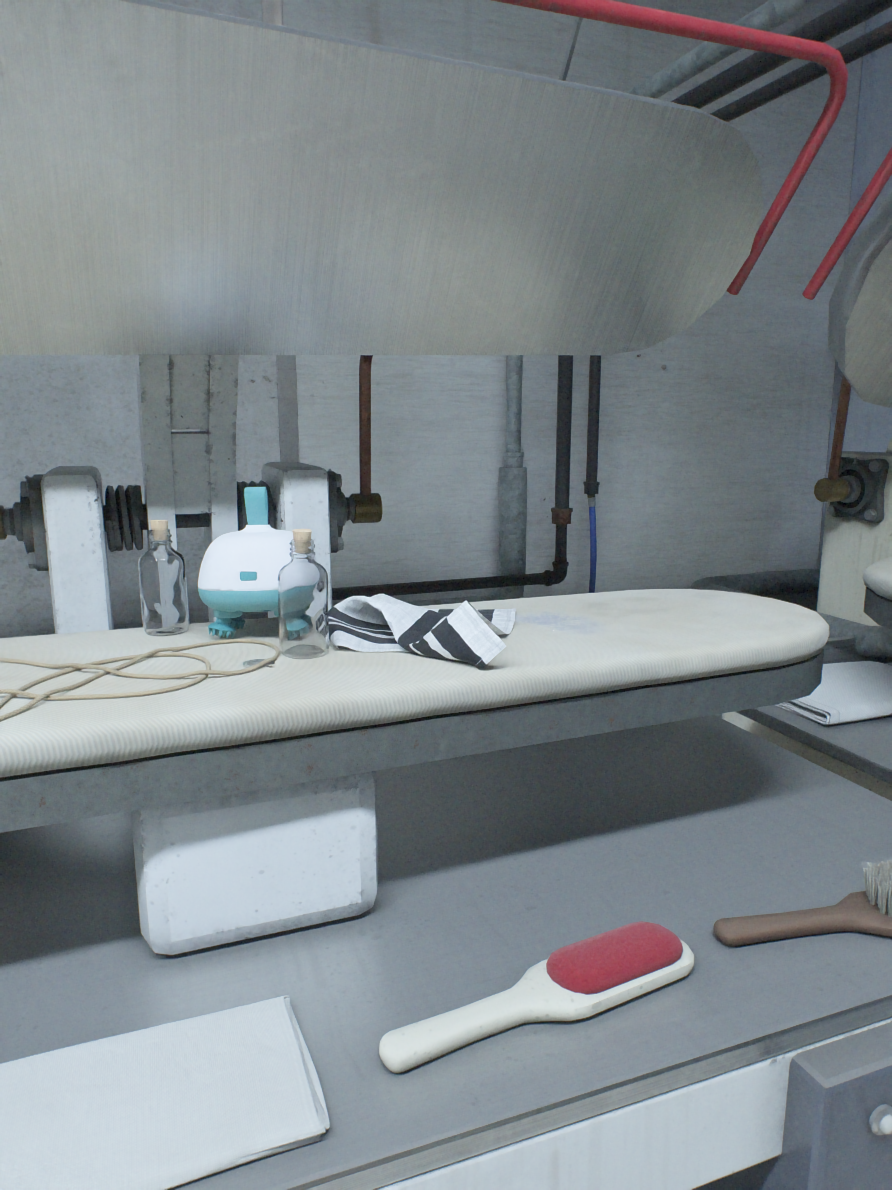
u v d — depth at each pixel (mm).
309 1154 454
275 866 624
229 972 604
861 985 588
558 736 674
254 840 614
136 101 654
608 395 1672
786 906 684
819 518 1925
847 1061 548
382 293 835
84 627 959
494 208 804
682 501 1782
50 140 656
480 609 847
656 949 587
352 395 1490
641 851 772
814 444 1880
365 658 677
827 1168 541
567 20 1501
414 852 771
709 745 1023
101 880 725
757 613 834
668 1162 531
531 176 792
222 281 778
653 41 1566
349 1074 509
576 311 918
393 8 1393
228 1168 443
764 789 901
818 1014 560
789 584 1806
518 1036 540
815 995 578
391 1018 557
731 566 1861
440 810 854
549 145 775
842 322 1058
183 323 797
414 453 1551
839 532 1491
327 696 593
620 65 1552
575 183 810
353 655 685
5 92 625
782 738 1435
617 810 853
